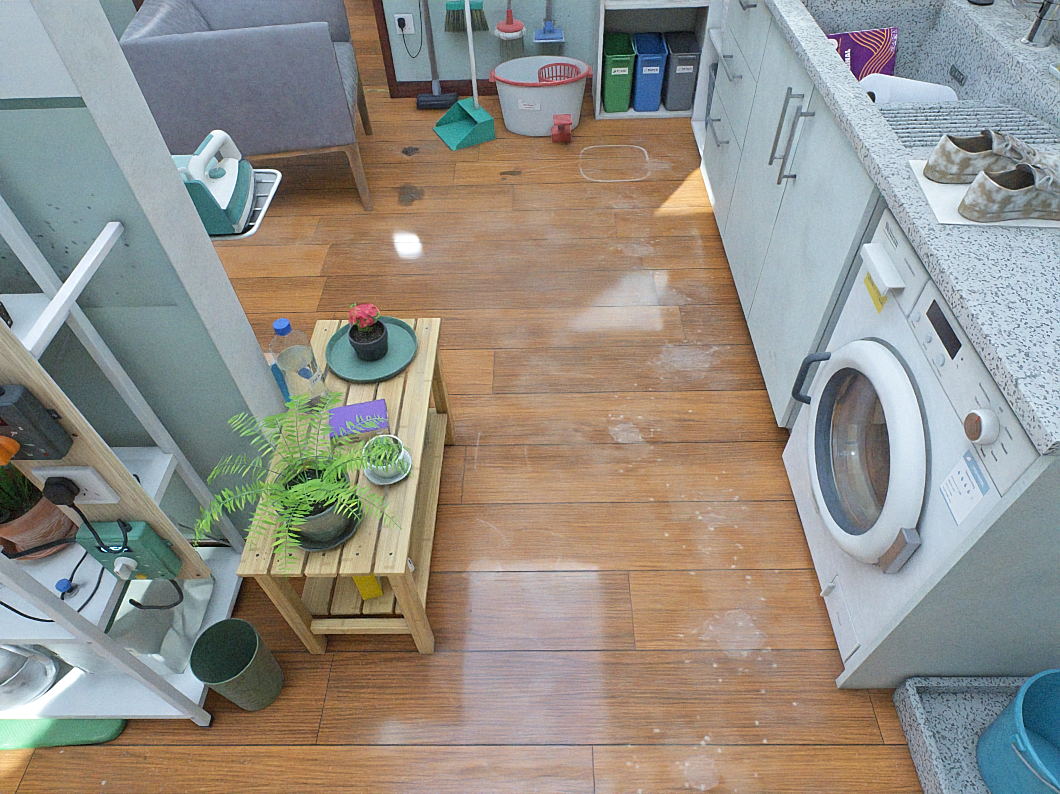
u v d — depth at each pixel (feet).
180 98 7.652
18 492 3.788
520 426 6.590
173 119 7.811
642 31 10.561
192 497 5.091
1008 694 4.711
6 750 4.785
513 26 10.137
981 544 3.283
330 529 3.982
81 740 4.735
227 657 4.875
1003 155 3.704
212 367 4.011
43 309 3.391
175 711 4.657
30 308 3.399
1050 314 3.138
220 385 4.132
